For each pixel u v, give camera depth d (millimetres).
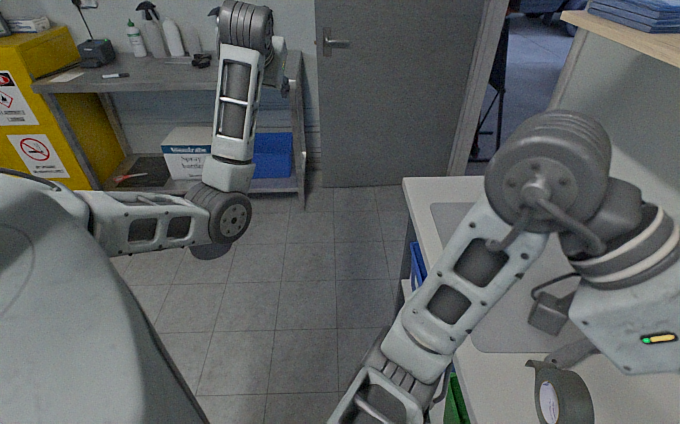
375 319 1757
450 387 849
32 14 2100
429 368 366
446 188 1069
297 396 1476
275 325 1737
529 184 217
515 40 5792
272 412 1429
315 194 2571
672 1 628
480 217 262
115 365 147
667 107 889
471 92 2254
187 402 229
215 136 586
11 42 1822
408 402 363
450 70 2128
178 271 2015
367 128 2336
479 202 277
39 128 2040
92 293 176
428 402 385
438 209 985
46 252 199
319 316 1774
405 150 2458
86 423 130
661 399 594
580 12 803
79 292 177
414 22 1950
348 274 1984
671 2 624
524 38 5883
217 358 1609
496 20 2006
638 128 974
